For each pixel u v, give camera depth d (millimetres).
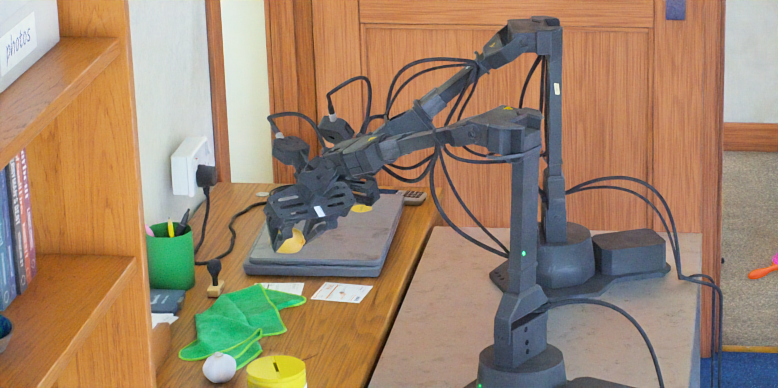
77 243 2638
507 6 5010
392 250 3859
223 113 4256
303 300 3643
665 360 3401
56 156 2605
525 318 3213
